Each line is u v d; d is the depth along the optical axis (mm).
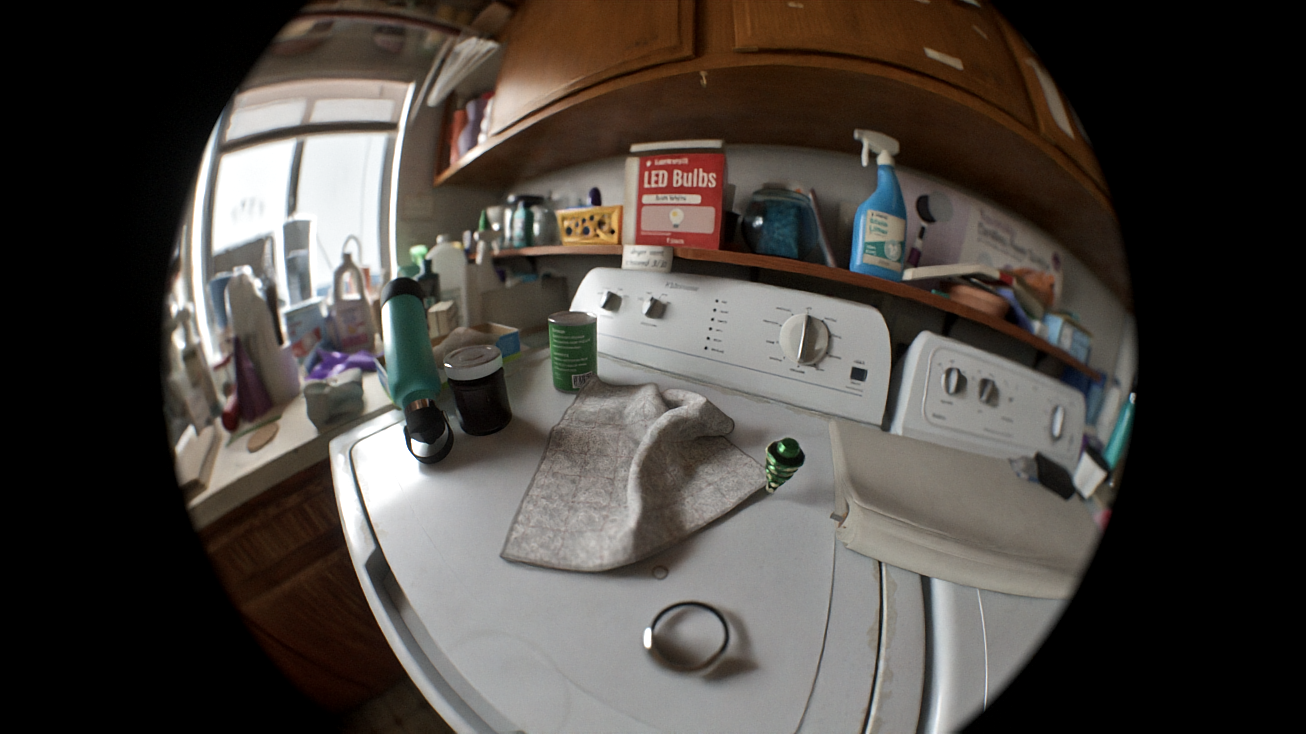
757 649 97
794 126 377
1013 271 188
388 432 252
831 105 264
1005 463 156
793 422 356
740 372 448
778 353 423
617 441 290
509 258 1069
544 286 756
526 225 690
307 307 340
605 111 412
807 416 370
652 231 495
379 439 234
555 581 145
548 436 288
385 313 265
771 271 600
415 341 266
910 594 94
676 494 231
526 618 112
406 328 265
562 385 402
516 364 497
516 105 397
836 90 220
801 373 403
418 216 705
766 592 138
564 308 839
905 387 323
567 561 159
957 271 236
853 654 71
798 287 654
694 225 463
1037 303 146
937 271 258
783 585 141
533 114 407
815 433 326
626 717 57
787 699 56
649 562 169
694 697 70
